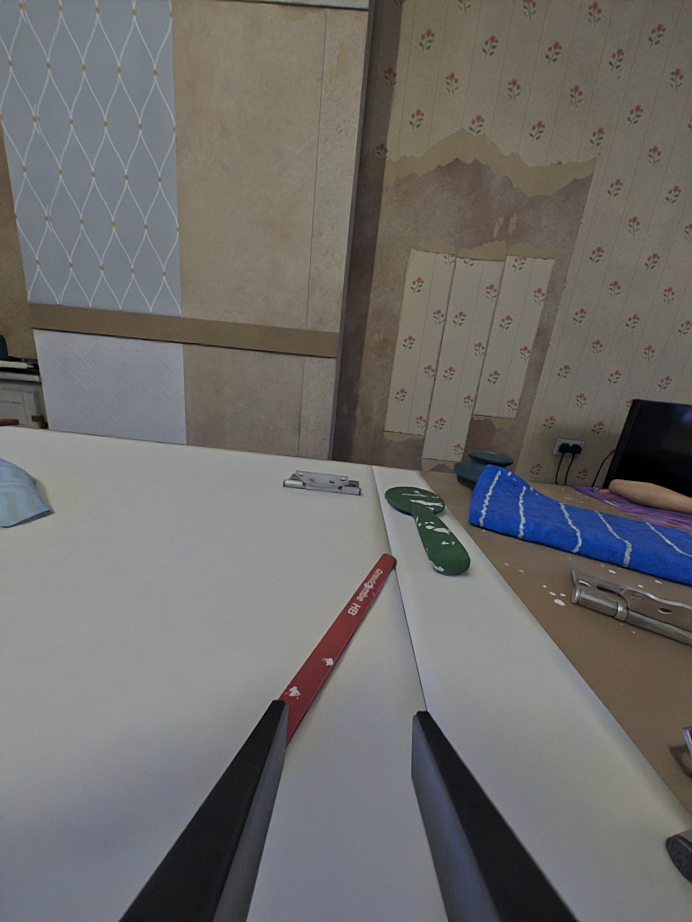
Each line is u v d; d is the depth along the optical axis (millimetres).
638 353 1429
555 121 1209
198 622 157
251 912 72
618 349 1428
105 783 92
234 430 1315
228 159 1051
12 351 1559
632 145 1218
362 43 951
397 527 298
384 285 1401
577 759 112
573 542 277
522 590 216
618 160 1234
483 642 164
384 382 1519
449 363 1480
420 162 1268
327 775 100
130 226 1120
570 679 146
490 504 345
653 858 87
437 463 1619
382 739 112
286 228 1101
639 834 92
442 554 218
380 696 128
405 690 132
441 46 1163
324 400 1263
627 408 1499
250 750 60
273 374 1244
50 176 1087
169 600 170
